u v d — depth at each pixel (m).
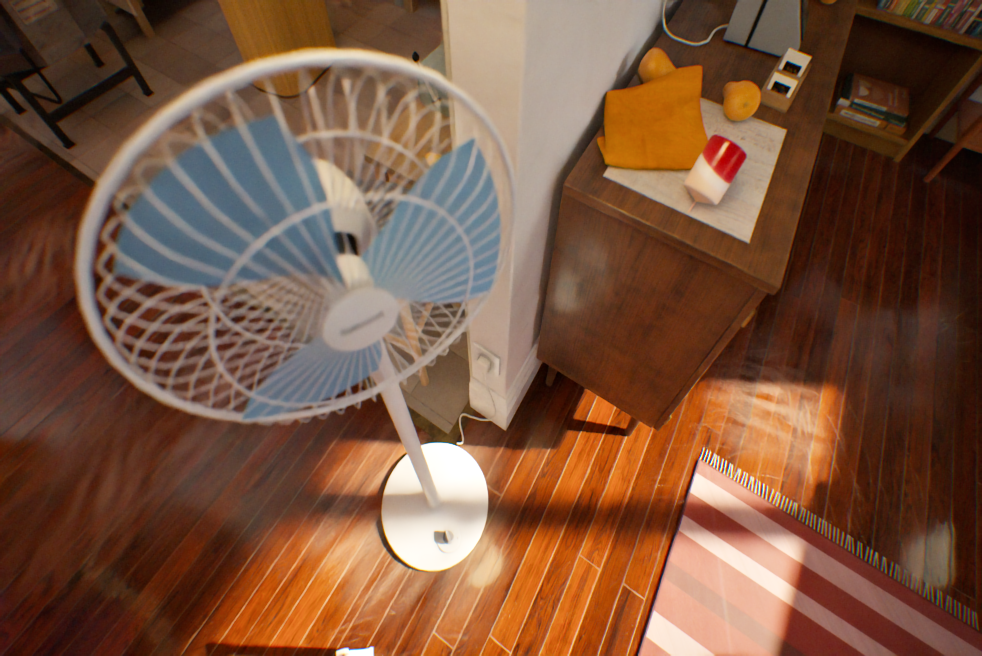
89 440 1.396
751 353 1.569
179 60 2.405
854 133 2.098
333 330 0.424
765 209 0.813
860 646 1.149
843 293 1.699
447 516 1.265
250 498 1.317
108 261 1.738
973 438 1.427
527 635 1.159
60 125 2.132
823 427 1.440
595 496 1.329
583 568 1.236
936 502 1.331
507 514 1.302
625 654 1.141
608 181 0.844
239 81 0.279
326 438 1.406
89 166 1.997
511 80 0.577
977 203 1.940
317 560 1.239
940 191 1.974
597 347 1.146
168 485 1.332
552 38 0.597
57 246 1.772
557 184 0.901
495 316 1.013
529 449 1.396
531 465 1.372
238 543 1.258
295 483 1.339
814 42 1.087
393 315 0.456
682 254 0.802
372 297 0.420
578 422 1.440
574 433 1.422
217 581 1.212
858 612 1.186
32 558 1.235
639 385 1.153
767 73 1.022
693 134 0.877
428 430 1.421
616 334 1.065
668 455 1.391
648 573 1.232
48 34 1.808
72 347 1.554
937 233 1.853
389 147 1.436
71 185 1.938
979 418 1.461
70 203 1.886
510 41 0.541
